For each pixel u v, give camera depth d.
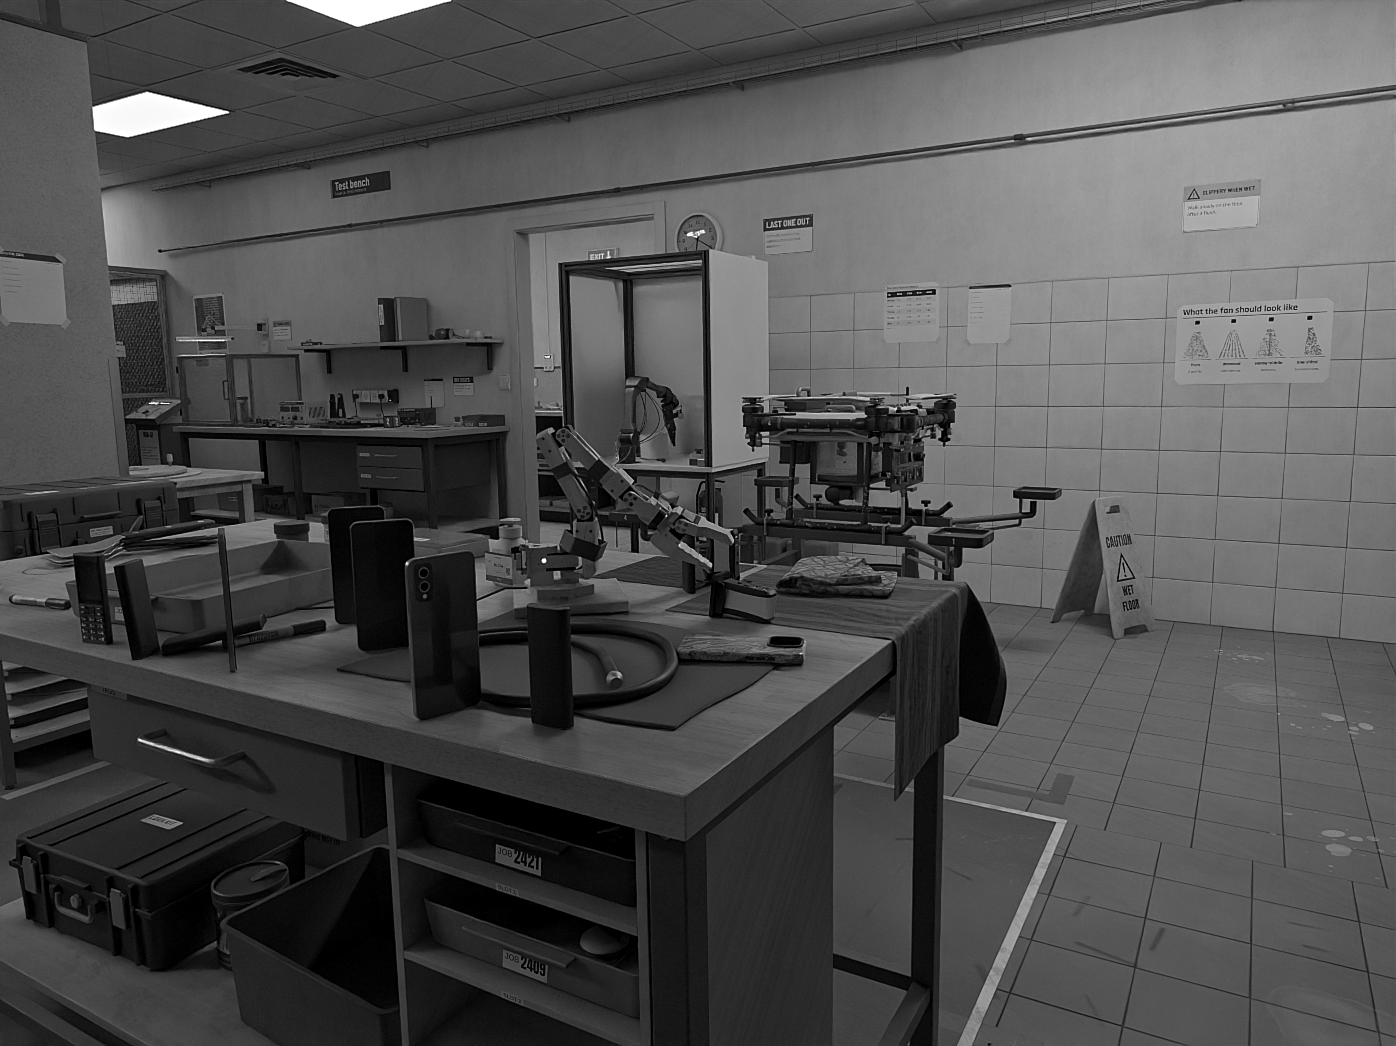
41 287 3.404
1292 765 2.921
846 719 3.371
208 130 6.563
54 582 1.700
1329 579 4.248
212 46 4.923
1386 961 1.956
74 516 3.028
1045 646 4.212
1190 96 4.273
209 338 7.193
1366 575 4.177
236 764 1.162
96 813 1.902
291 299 7.417
